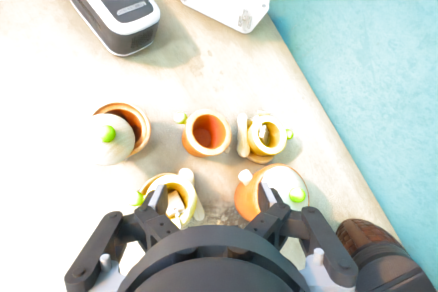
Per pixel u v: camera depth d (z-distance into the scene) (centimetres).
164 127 30.1
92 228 24.6
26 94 25.1
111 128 20.8
